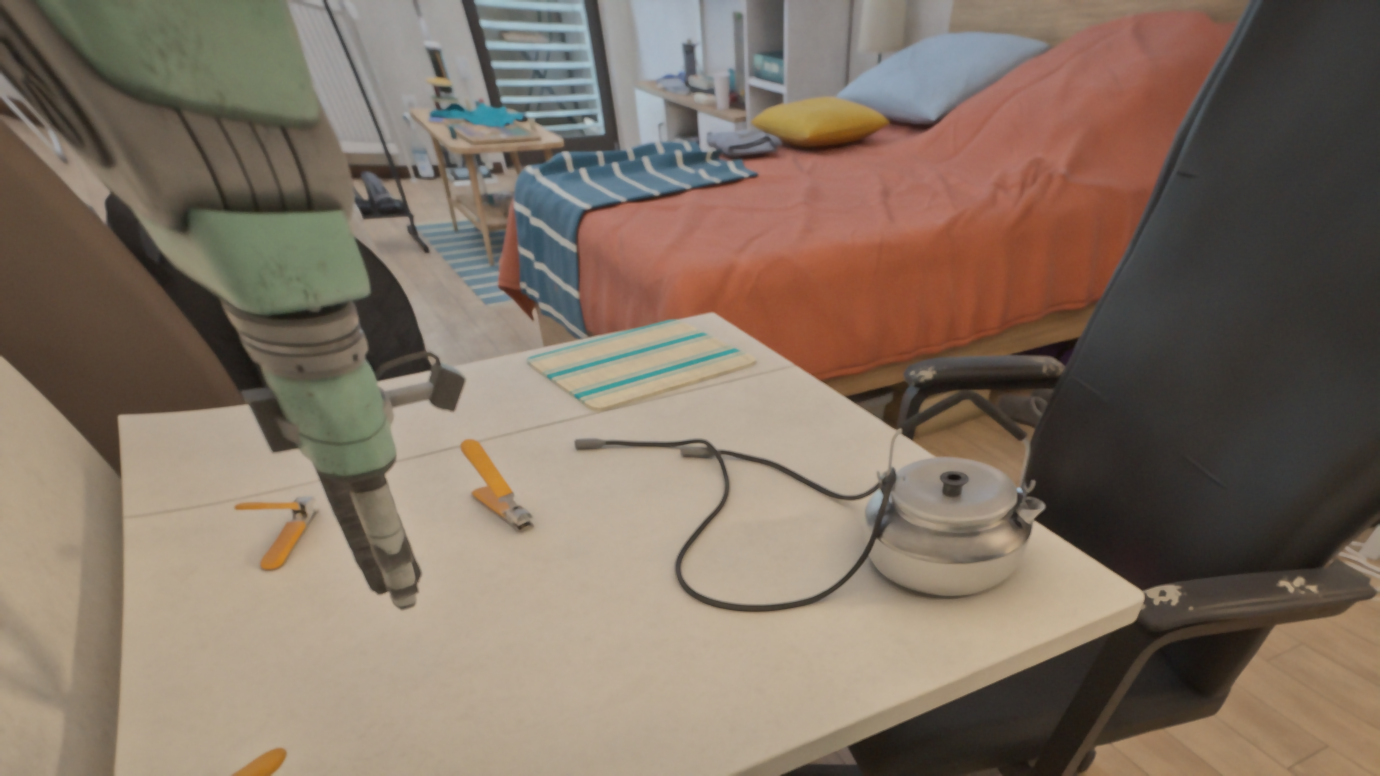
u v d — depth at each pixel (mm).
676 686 602
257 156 371
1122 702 925
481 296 3680
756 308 1930
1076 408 1075
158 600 696
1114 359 1008
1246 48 897
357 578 715
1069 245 2279
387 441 465
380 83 5186
